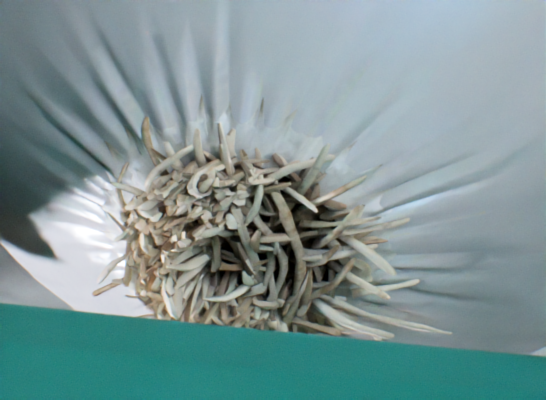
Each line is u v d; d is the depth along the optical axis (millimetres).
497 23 89
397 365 69
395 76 88
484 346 113
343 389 66
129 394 64
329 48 87
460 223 95
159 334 70
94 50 91
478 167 92
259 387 66
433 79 88
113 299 109
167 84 89
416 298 100
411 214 92
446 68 88
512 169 94
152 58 89
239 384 66
